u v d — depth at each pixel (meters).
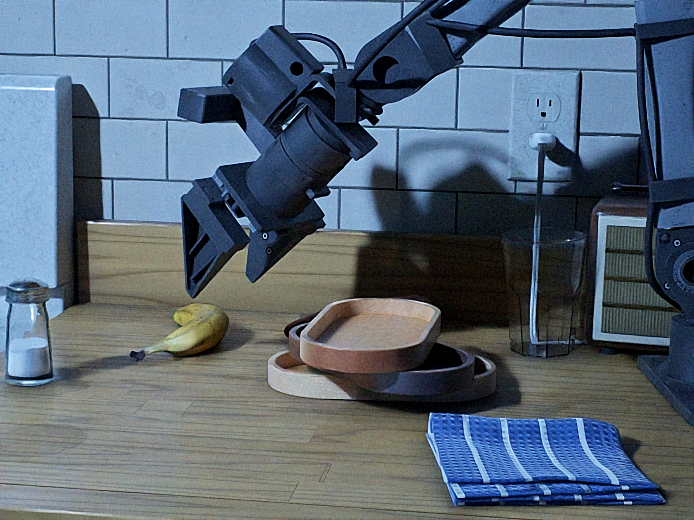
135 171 1.552
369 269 1.509
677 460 1.069
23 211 1.499
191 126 1.535
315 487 0.995
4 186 1.499
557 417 1.171
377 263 1.507
